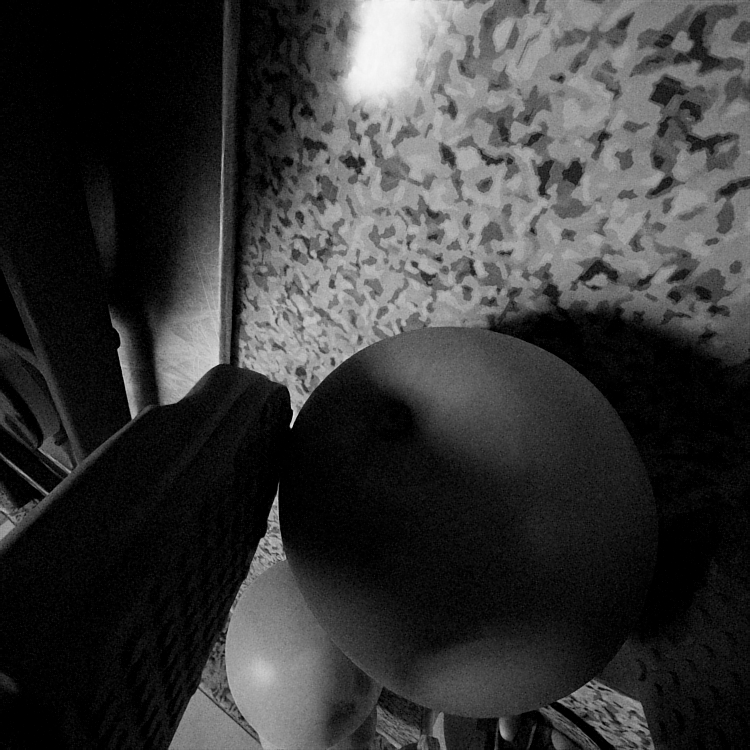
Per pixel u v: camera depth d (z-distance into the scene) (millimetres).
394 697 263
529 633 51
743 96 60
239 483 54
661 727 65
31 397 246
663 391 86
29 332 142
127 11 96
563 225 80
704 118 63
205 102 98
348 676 151
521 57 70
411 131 85
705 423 86
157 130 110
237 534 61
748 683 54
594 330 87
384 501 54
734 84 60
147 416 51
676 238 72
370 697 157
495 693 55
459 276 96
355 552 55
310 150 98
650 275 77
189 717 304
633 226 74
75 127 125
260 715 150
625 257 78
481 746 164
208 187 111
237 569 66
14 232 117
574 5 64
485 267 92
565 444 55
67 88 119
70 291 141
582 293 84
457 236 91
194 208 118
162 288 146
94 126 121
